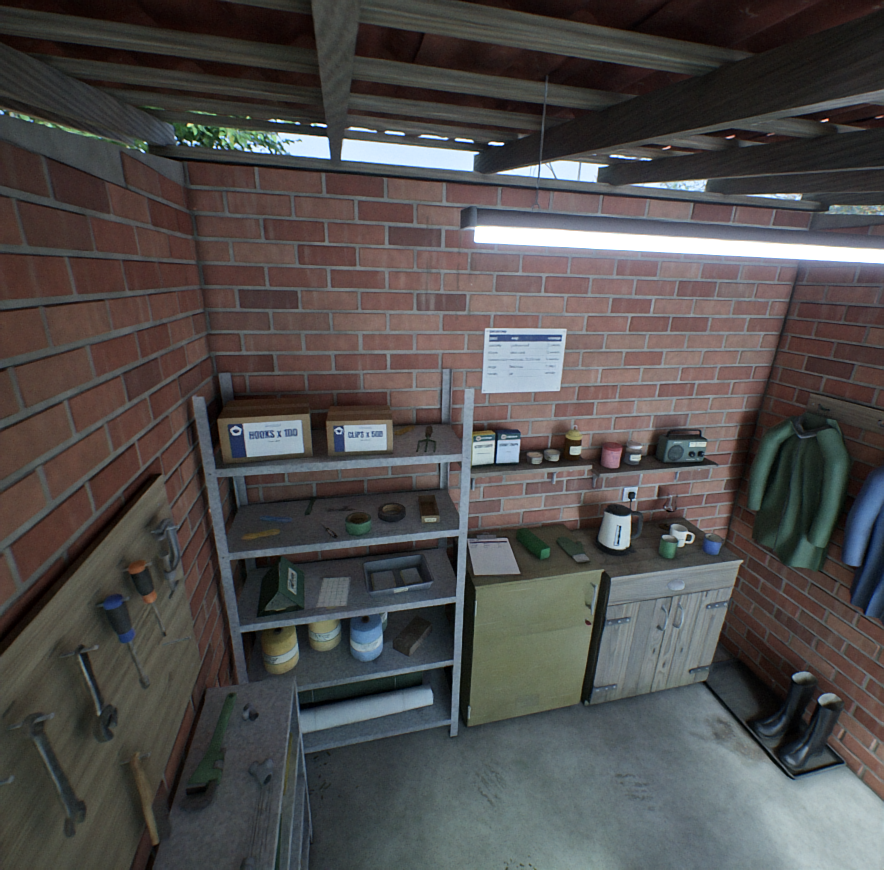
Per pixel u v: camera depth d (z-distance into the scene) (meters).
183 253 1.491
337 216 1.702
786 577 2.391
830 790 2.038
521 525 2.382
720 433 2.489
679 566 2.167
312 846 1.781
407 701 2.182
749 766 2.129
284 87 1.035
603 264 2.012
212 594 1.622
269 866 1.043
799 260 2.247
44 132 0.811
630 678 2.339
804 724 2.312
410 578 2.041
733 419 2.480
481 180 1.789
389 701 2.168
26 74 0.838
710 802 1.976
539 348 2.070
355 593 1.944
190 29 0.794
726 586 2.278
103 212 0.994
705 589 2.248
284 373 1.847
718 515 2.699
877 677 1.994
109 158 1.042
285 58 0.782
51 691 0.704
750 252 0.883
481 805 1.937
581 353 2.134
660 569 2.140
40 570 0.740
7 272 0.695
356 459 1.640
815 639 2.258
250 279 1.704
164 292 1.319
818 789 2.040
